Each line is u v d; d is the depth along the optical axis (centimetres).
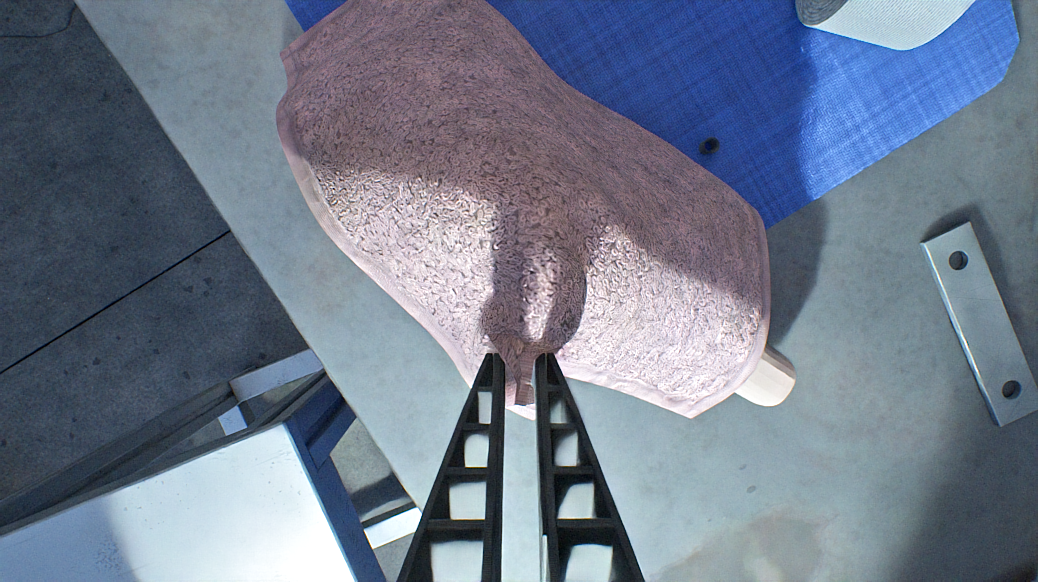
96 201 112.2
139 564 40.5
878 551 33.8
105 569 40.4
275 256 31.0
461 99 20.5
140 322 114.5
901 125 31.5
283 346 116.0
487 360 18.3
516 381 17.7
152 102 30.0
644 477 32.9
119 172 111.9
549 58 30.4
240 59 30.0
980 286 32.3
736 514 33.3
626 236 19.1
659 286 21.2
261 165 30.5
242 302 115.0
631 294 20.1
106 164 111.7
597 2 30.3
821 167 31.5
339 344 31.5
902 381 33.0
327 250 31.1
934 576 34.1
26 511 58.1
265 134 30.4
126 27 29.7
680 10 30.5
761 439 33.0
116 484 43.3
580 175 18.9
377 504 119.6
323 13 29.8
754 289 27.2
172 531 40.4
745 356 27.2
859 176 31.9
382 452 32.2
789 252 32.1
